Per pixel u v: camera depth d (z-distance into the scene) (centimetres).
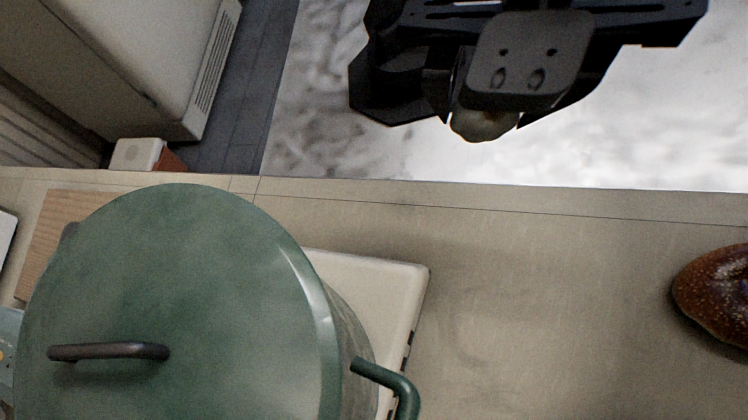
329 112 78.8
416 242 51.5
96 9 127.3
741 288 34.0
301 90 83.6
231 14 185.0
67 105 190.3
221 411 27.3
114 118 188.5
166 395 29.7
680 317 37.4
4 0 127.5
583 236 42.5
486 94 23.8
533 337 42.9
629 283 39.8
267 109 173.0
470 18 29.1
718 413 34.9
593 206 42.6
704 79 50.5
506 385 43.3
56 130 206.0
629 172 52.4
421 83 33.8
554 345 41.9
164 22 148.4
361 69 76.1
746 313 33.5
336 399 24.8
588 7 26.3
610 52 27.0
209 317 29.4
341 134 76.4
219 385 27.7
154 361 30.9
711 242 37.4
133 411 31.1
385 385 27.1
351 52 79.1
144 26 142.0
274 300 27.8
